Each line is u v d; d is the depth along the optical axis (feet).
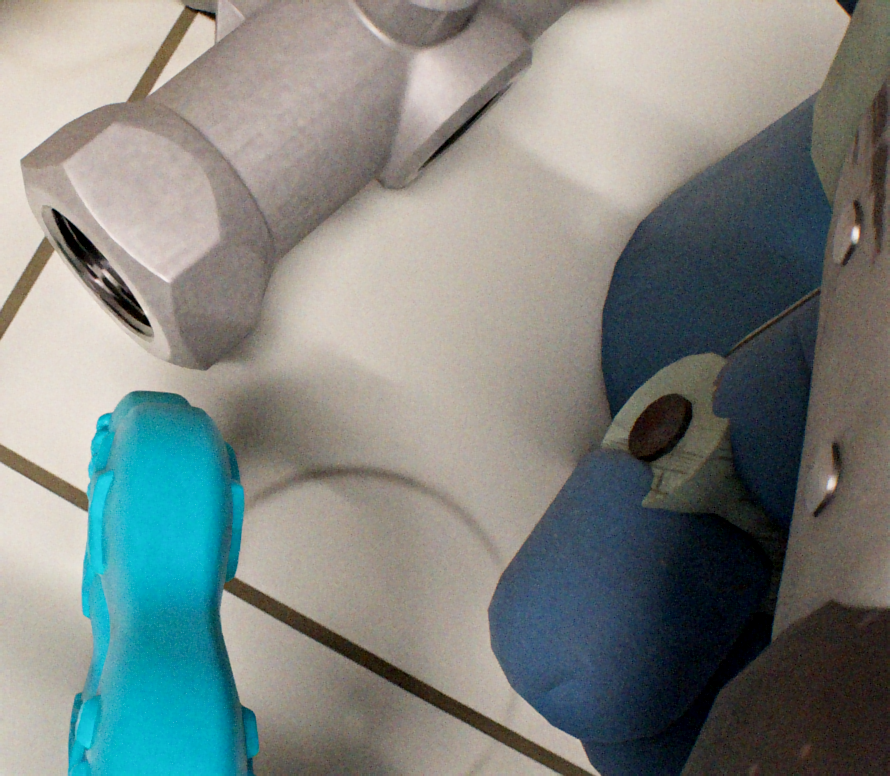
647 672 0.175
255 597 0.529
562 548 0.191
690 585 0.174
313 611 0.528
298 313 0.553
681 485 0.173
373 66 0.454
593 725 0.182
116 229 0.427
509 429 0.544
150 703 0.215
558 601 0.186
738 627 0.179
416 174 0.527
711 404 0.178
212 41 0.579
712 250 0.432
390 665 0.524
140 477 0.267
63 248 0.523
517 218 0.564
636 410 0.201
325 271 0.557
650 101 0.578
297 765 0.515
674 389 0.192
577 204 0.566
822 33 0.590
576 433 0.545
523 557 0.202
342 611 0.528
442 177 0.567
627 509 0.183
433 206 0.564
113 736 0.213
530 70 0.579
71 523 0.534
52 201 0.453
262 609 0.528
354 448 0.542
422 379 0.548
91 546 0.286
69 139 0.462
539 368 0.550
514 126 0.573
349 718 0.519
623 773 0.206
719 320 0.420
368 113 0.458
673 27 0.587
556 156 0.571
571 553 0.188
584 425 0.545
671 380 0.195
